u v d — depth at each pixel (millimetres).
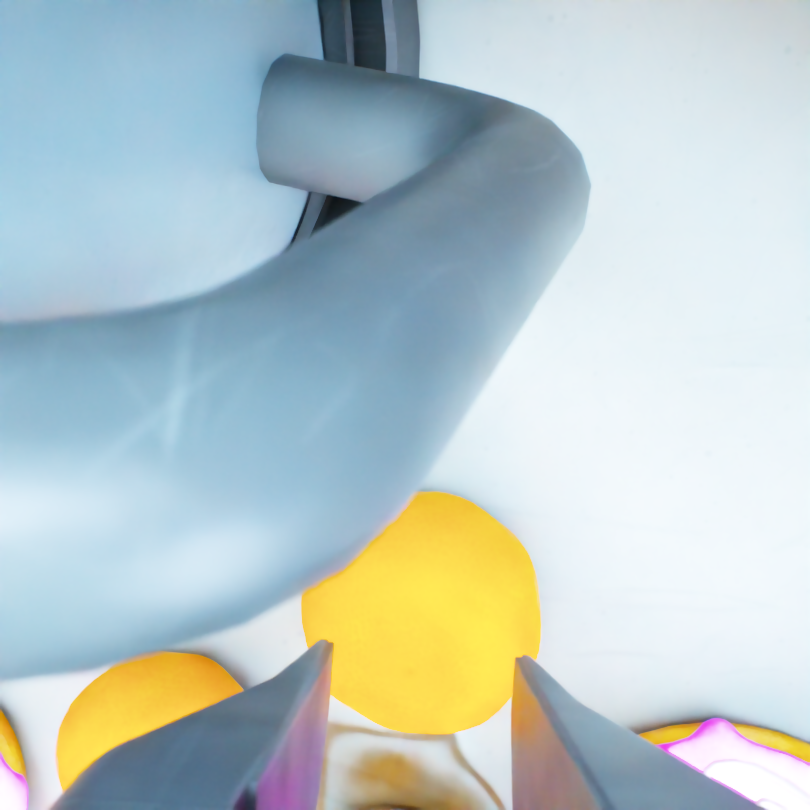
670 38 226
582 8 228
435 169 124
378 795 331
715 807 123
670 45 227
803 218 233
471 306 96
